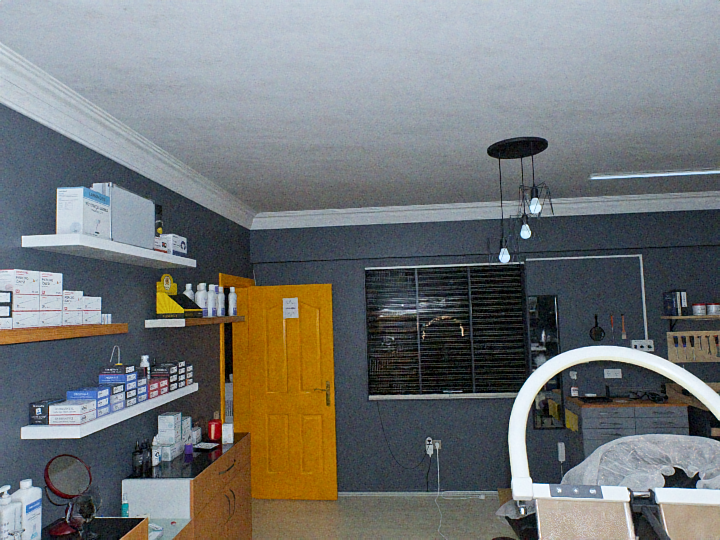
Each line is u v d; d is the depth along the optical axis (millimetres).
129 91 2035
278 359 4626
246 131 2526
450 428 4556
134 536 1870
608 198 4381
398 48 1762
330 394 4537
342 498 4524
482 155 3057
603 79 2060
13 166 1843
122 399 2126
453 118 2438
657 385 4435
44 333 1654
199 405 3430
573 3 1529
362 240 4644
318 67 1882
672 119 2544
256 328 4672
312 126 2486
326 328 4582
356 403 4641
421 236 4602
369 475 4587
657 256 4510
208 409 3584
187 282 3309
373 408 4625
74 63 1796
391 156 3020
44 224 1993
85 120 2203
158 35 1633
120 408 2111
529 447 4488
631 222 4456
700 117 2528
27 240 1867
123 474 2483
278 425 4585
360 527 3914
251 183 3553
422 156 3040
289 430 4569
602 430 4060
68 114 2093
